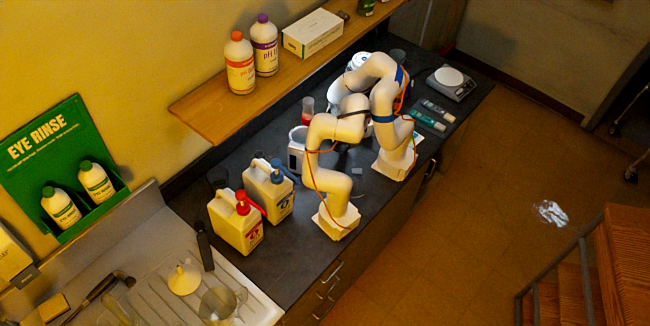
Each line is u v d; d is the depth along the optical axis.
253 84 1.490
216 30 1.452
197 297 1.515
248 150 1.907
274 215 1.606
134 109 1.372
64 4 1.013
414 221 2.706
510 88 3.421
